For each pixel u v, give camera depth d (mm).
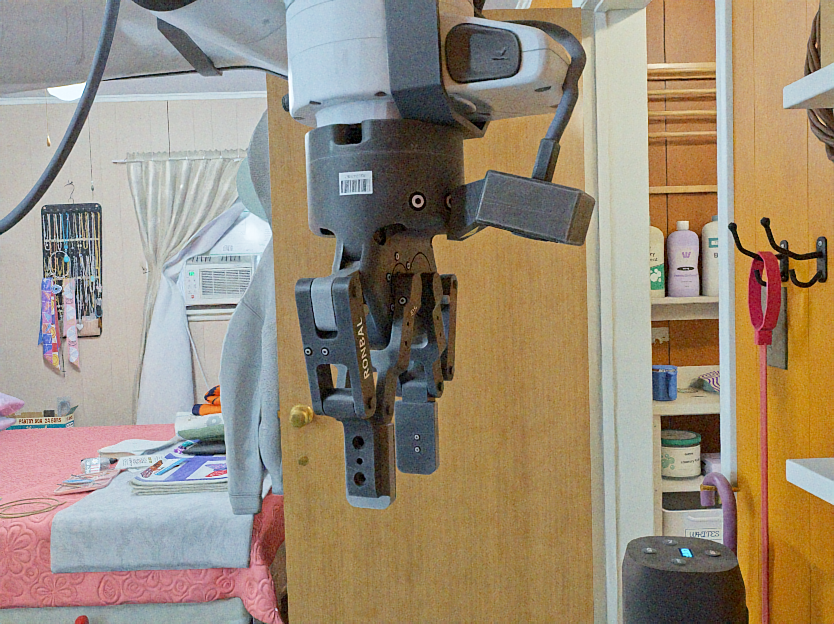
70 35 469
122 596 2270
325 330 294
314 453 2045
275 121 1998
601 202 2059
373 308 316
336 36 304
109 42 383
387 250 320
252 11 358
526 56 288
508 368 2045
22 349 4166
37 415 4149
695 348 2492
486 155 2015
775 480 1046
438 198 319
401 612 2072
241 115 4130
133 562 2255
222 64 479
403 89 298
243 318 2098
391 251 324
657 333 2486
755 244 1082
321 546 2058
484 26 293
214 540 2261
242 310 2099
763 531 1020
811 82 538
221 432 2964
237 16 356
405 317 323
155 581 2274
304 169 2006
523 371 2047
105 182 4131
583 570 2078
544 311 2040
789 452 1005
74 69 477
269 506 2481
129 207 4141
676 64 2424
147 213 4030
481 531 2066
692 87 2448
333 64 305
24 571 2265
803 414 966
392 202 310
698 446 2256
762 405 1010
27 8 452
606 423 2090
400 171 310
